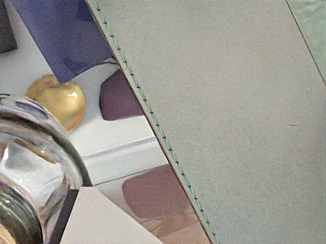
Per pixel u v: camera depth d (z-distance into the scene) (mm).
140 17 184
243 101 191
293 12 193
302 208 196
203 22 187
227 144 191
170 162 188
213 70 188
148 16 184
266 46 191
